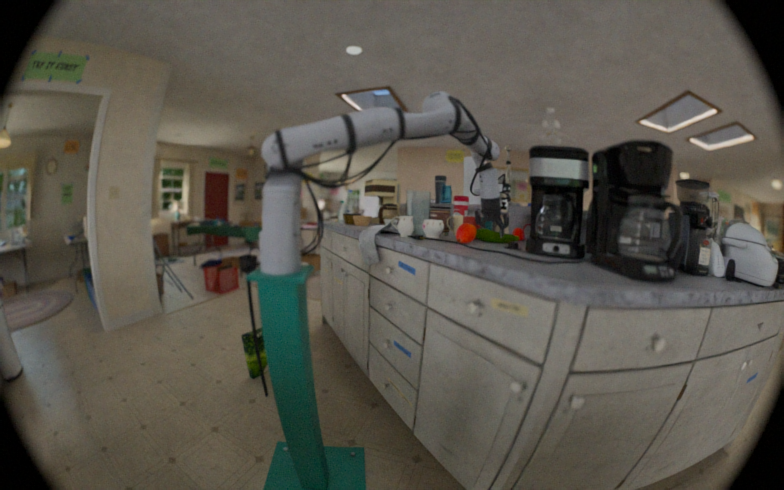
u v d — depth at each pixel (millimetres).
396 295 1040
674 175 3172
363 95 3835
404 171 6390
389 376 1122
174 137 3974
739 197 2139
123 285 1546
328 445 949
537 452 461
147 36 1009
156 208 4209
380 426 1106
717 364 251
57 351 693
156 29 991
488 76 2396
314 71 2463
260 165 6962
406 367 984
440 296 793
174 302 2289
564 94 2361
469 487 615
